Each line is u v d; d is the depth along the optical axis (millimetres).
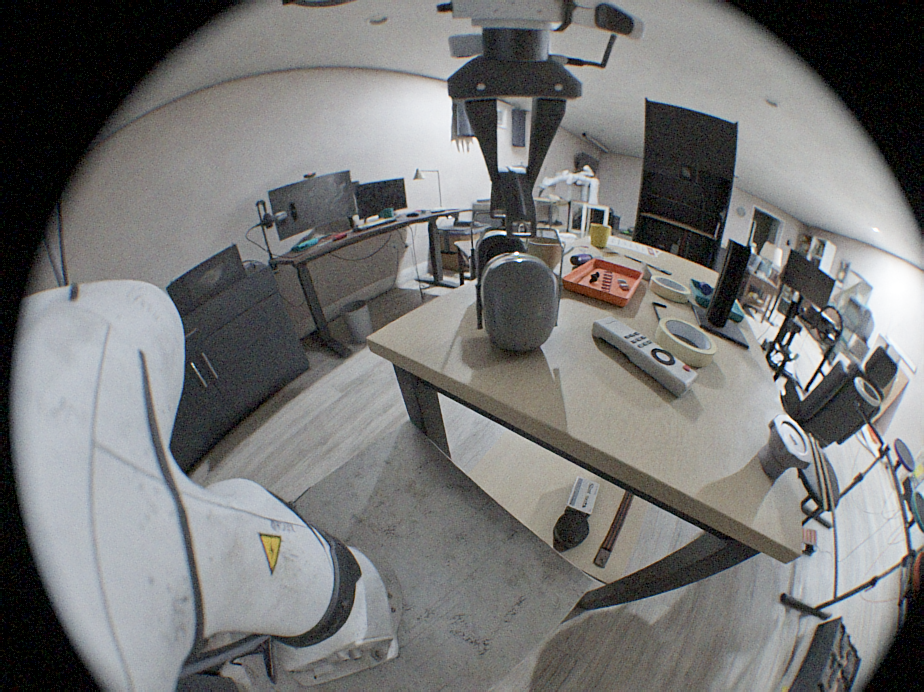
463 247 1662
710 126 604
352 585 183
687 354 291
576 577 278
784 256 3136
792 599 392
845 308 1152
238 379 1134
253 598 81
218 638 437
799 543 112
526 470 792
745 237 3744
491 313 263
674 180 1273
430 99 1472
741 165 1716
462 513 349
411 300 2232
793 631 299
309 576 136
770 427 168
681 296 442
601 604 537
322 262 1780
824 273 780
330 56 512
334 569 171
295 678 161
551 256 480
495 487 757
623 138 3019
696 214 1385
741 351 332
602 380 278
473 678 198
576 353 314
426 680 195
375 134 1410
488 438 1157
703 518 175
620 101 1473
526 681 511
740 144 1115
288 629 113
